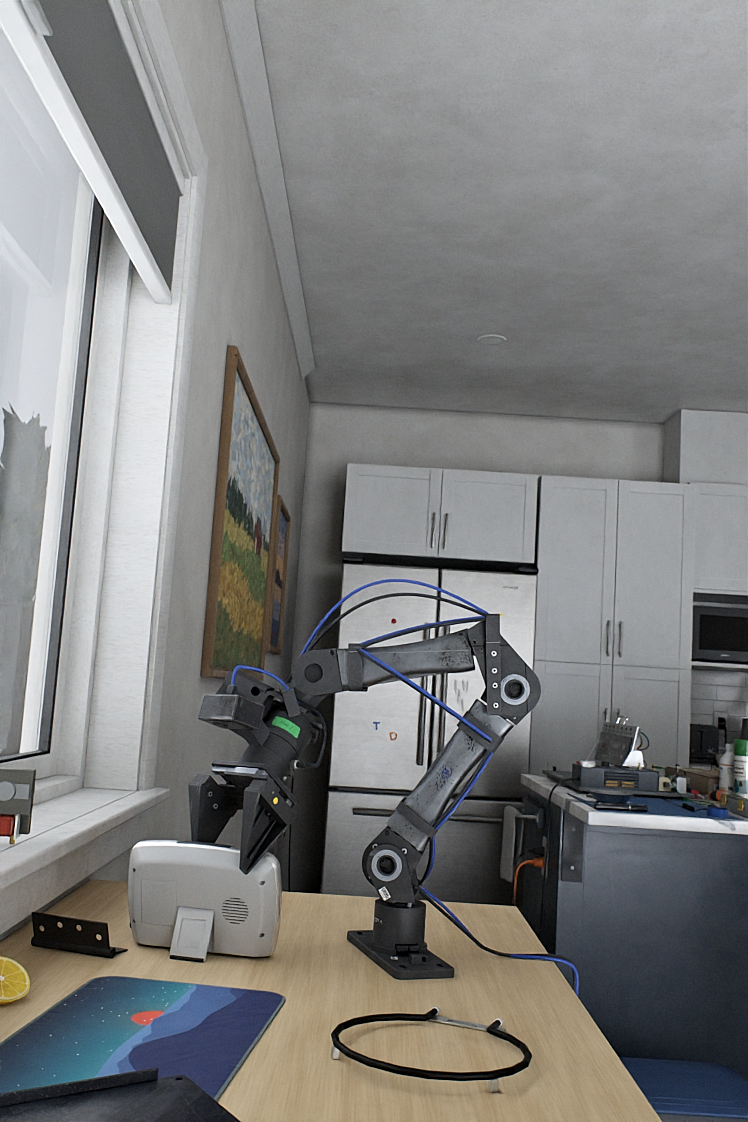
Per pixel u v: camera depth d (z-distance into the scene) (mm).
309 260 3775
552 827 3107
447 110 2747
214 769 1279
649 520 5001
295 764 1272
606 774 2997
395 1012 1046
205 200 2238
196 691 2518
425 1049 943
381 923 1246
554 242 3500
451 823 4590
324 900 1570
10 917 1220
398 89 2665
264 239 3278
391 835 1258
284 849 5375
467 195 3208
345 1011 1039
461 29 2409
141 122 1718
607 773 2997
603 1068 923
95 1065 851
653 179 3040
